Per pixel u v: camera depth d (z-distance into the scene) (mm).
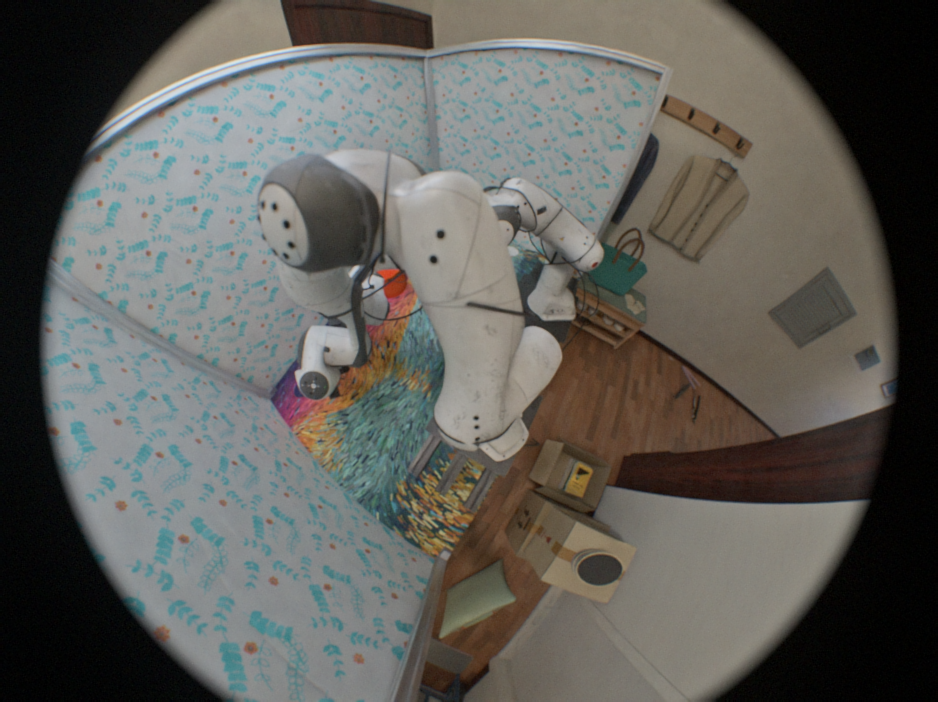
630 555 471
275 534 202
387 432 634
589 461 1100
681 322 1305
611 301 1315
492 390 235
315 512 340
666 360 1575
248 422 418
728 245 671
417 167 187
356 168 110
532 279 912
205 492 146
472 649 549
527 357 293
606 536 533
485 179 874
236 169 250
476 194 138
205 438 227
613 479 1124
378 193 123
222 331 415
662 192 777
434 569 360
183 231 203
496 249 161
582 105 404
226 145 188
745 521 198
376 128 525
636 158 443
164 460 107
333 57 217
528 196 364
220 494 171
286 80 185
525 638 582
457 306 176
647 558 448
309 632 83
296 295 239
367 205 113
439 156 857
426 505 525
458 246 145
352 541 332
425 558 421
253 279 462
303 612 107
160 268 179
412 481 560
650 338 1642
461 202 132
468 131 684
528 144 633
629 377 1504
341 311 310
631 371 1530
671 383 1456
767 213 361
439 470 580
